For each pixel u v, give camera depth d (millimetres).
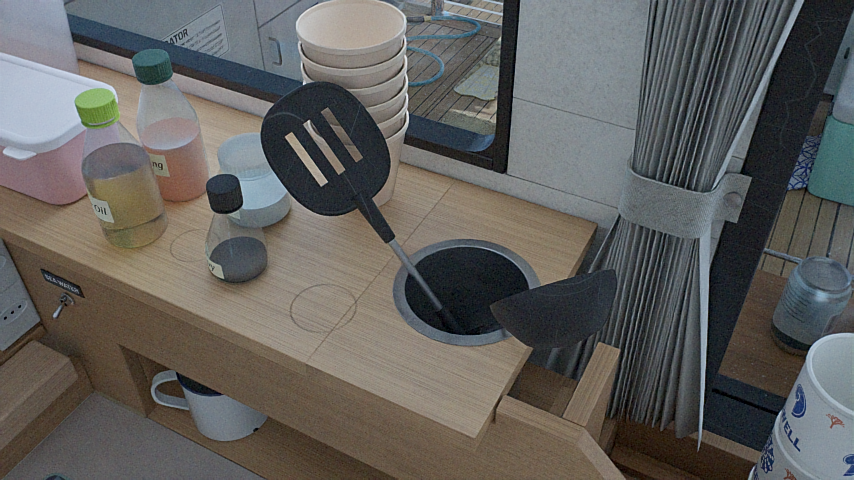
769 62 532
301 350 625
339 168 712
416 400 588
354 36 704
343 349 625
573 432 570
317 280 683
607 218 730
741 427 849
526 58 670
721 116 576
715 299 720
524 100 697
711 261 703
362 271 691
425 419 580
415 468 694
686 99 590
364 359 618
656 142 613
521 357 618
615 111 659
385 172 655
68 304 828
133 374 885
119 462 886
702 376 737
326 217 745
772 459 684
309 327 643
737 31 531
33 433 891
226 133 850
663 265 700
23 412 840
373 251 710
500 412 584
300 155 819
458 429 569
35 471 878
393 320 648
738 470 820
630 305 732
